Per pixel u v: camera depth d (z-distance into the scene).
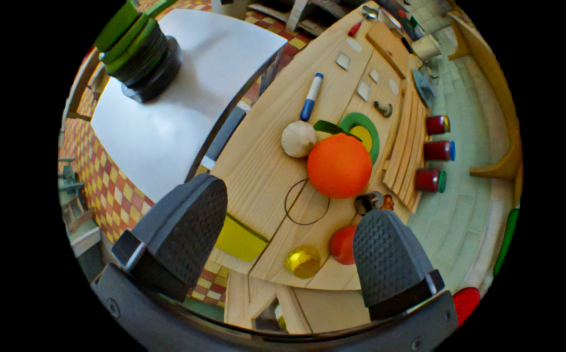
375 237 0.059
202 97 0.221
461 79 0.225
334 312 0.217
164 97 0.194
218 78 0.227
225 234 0.196
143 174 0.189
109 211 0.550
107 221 0.517
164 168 0.206
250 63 0.242
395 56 0.304
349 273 0.298
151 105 0.185
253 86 0.976
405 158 0.295
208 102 0.226
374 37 0.274
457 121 0.277
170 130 0.206
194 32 0.189
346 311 0.227
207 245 0.052
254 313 0.277
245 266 0.221
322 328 0.153
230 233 0.198
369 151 0.257
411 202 0.320
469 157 0.205
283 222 0.238
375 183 0.297
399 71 0.315
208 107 0.227
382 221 0.057
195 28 0.187
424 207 0.336
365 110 0.281
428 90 0.337
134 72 0.098
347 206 0.275
